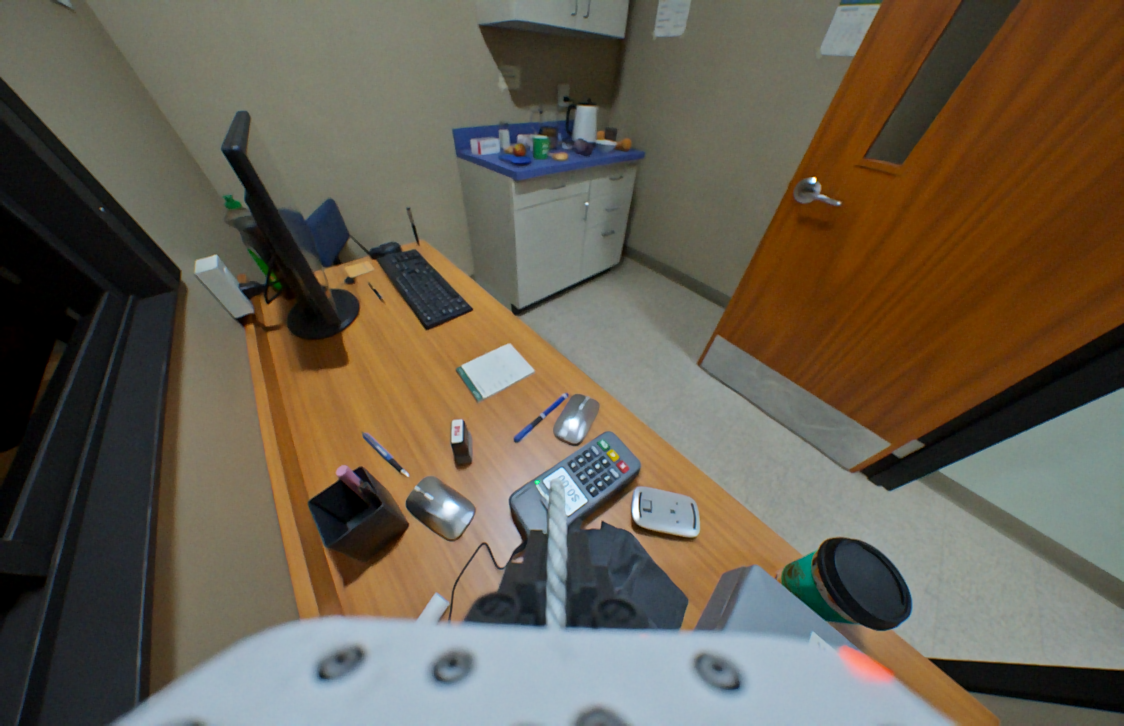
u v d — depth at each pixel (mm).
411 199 1593
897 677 327
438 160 1571
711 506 470
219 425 367
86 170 346
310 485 461
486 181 1509
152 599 176
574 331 1919
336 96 1160
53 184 296
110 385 279
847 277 1024
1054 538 1017
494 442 536
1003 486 1072
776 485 1257
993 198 707
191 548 236
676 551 423
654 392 1601
